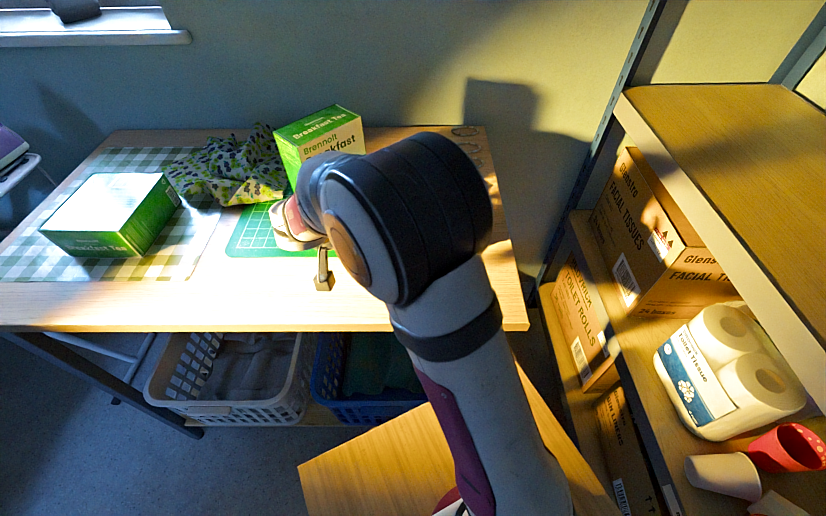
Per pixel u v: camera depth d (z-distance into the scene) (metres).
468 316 0.172
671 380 0.771
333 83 0.895
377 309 0.593
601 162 1.067
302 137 0.628
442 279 0.160
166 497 1.148
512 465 0.207
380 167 0.151
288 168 0.689
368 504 0.560
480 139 0.914
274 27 0.802
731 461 0.650
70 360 0.784
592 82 0.890
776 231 0.555
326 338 1.086
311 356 1.282
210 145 0.875
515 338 1.488
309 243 0.415
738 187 0.624
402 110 0.948
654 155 0.733
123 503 1.139
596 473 1.043
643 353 0.854
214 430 1.275
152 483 1.173
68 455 1.231
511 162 1.069
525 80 0.887
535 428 0.219
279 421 1.159
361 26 0.799
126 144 0.924
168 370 1.044
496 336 0.186
